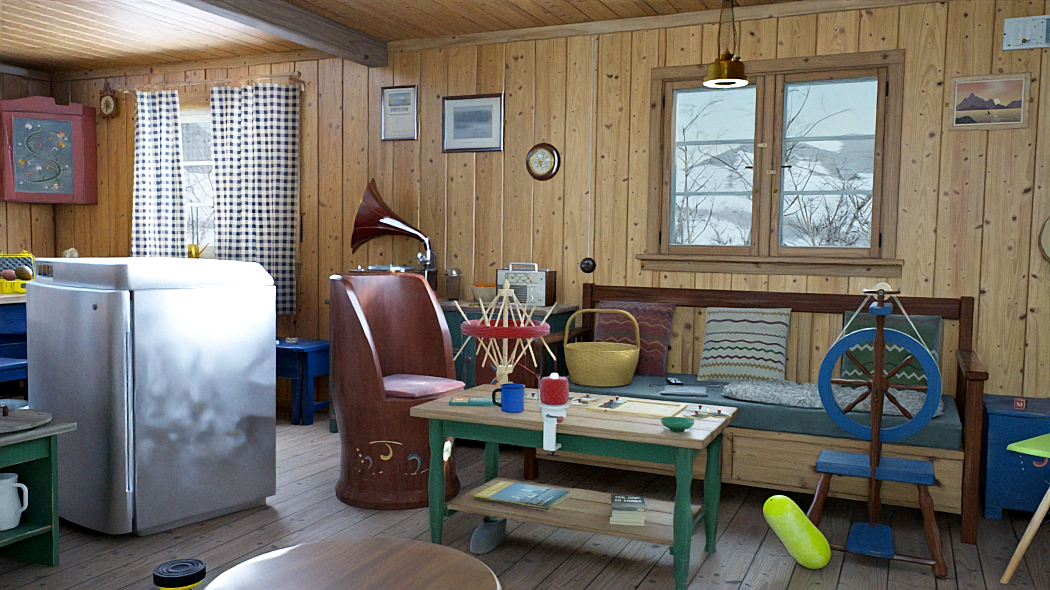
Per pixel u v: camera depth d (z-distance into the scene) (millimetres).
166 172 5479
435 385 3473
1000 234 3687
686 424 2536
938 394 2900
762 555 2926
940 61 3748
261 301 3300
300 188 5214
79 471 3005
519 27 4522
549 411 2637
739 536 3112
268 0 3991
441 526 2917
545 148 4510
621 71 4344
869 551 2815
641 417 2767
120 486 2923
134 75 5734
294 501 3442
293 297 5182
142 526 2984
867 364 3680
